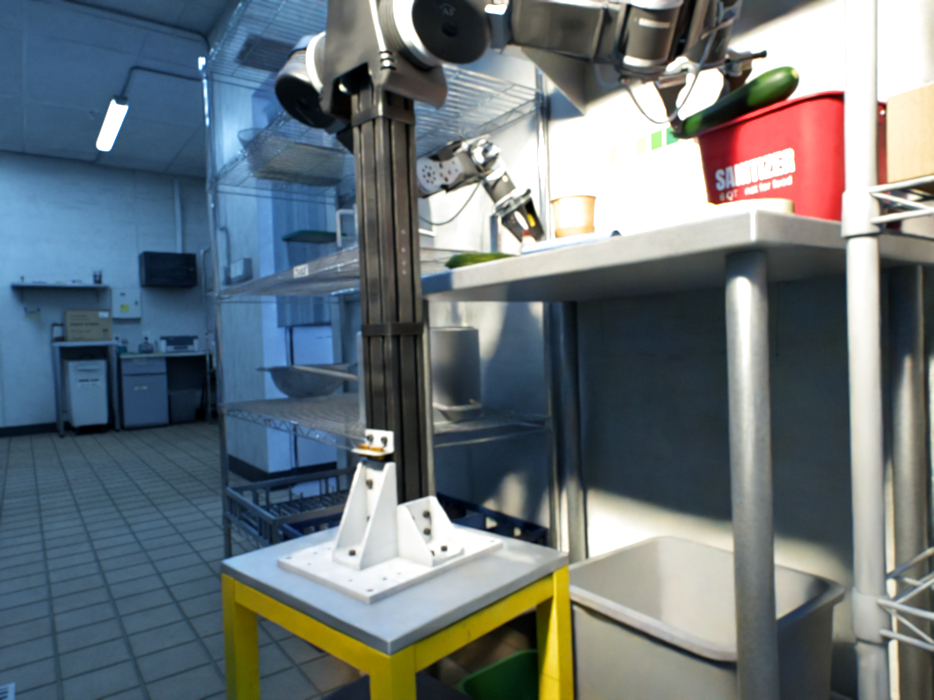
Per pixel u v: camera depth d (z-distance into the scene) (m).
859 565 0.578
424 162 1.053
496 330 1.657
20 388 6.037
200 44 3.948
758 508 0.618
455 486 1.852
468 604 0.701
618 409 1.327
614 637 0.808
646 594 1.023
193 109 5.014
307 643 1.605
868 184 0.560
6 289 5.976
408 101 0.845
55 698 1.406
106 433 5.953
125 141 5.727
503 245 1.617
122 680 1.467
